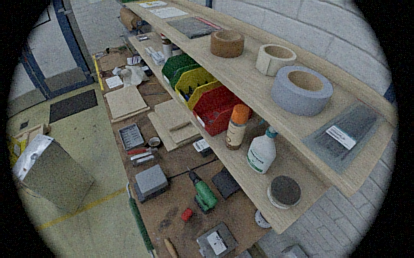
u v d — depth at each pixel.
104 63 2.101
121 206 1.803
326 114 0.353
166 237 0.867
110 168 2.111
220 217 0.940
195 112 0.754
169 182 1.077
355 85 0.392
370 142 0.301
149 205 0.979
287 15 0.508
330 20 0.405
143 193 0.908
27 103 2.808
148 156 1.203
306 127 0.327
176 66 1.014
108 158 2.208
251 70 0.466
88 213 1.729
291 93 0.328
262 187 0.592
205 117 0.815
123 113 1.439
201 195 0.823
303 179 0.609
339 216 0.608
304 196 0.566
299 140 0.307
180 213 0.953
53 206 1.742
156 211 0.957
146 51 1.264
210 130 0.700
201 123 0.741
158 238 0.862
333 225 0.649
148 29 1.879
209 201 0.794
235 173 0.628
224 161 0.661
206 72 0.918
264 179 0.612
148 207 0.971
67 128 2.550
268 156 0.540
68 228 1.602
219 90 0.779
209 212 0.939
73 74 3.024
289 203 0.504
